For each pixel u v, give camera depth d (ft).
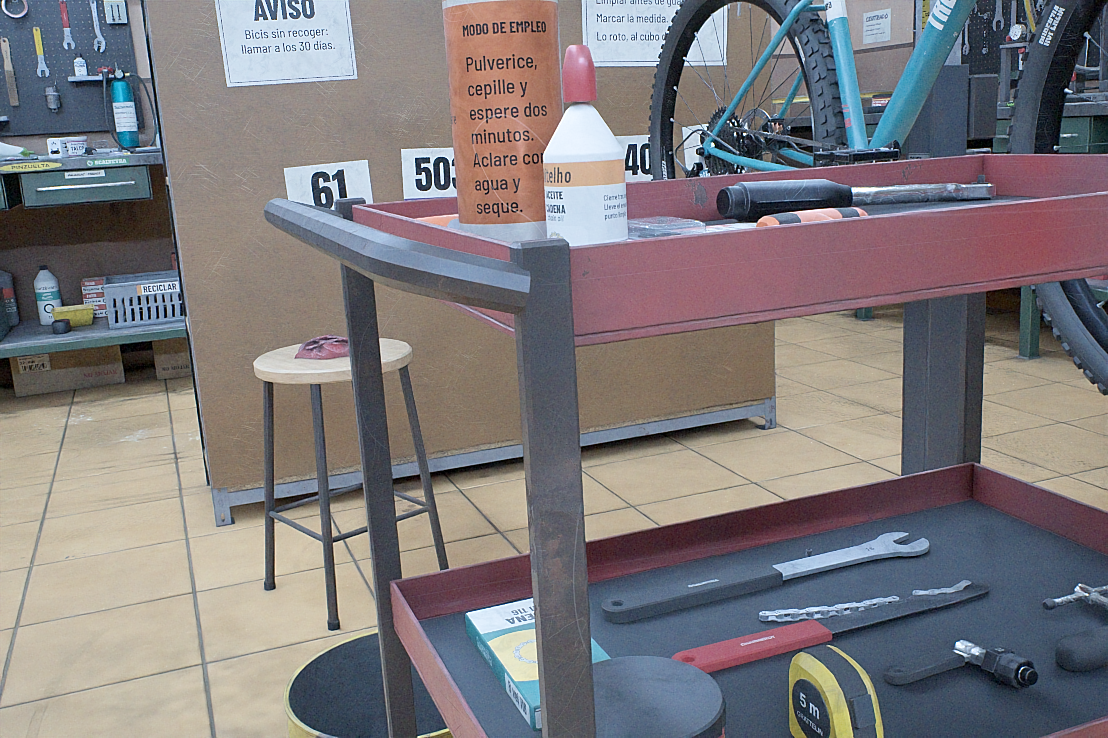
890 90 17.200
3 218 14.078
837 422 10.417
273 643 6.516
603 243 1.536
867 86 17.720
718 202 2.985
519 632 2.778
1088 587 2.862
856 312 15.963
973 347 3.601
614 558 3.227
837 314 15.895
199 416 9.616
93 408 12.785
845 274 1.695
